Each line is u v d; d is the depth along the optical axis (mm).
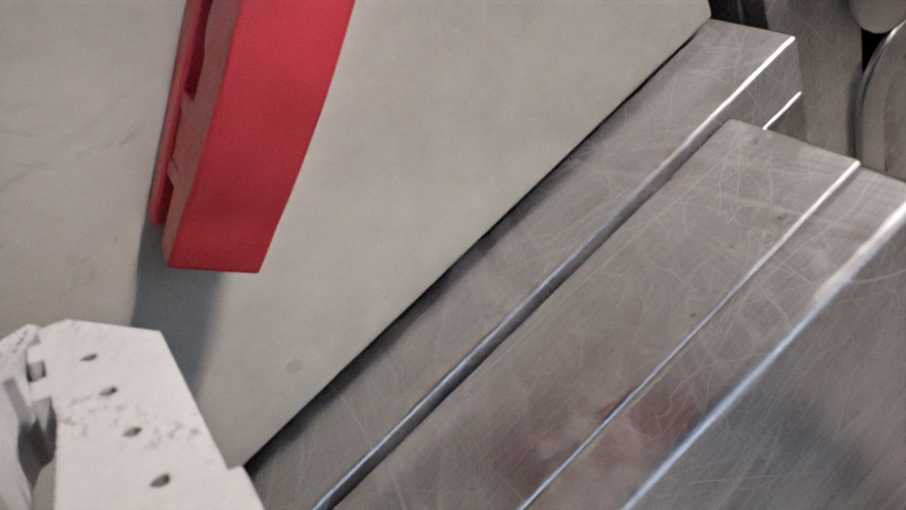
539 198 263
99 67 162
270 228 166
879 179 201
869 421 263
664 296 213
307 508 226
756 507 236
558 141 256
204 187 149
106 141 170
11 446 84
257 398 234
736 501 222
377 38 197
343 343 244
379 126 211
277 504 233
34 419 89
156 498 63
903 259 203
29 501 86
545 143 253
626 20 246
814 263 195
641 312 214
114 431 73
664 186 241
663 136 250
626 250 232
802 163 218
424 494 212
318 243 219
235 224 160
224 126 142
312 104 148
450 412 226
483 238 265
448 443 219
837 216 201
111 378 82
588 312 224
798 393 207
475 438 215
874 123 374
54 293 181
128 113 170
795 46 252
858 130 374
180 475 66
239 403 231
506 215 266
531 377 219
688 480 191
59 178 168
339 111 201
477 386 227
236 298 212
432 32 206
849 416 246
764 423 203
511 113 237
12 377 84
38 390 81
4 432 83
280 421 245
